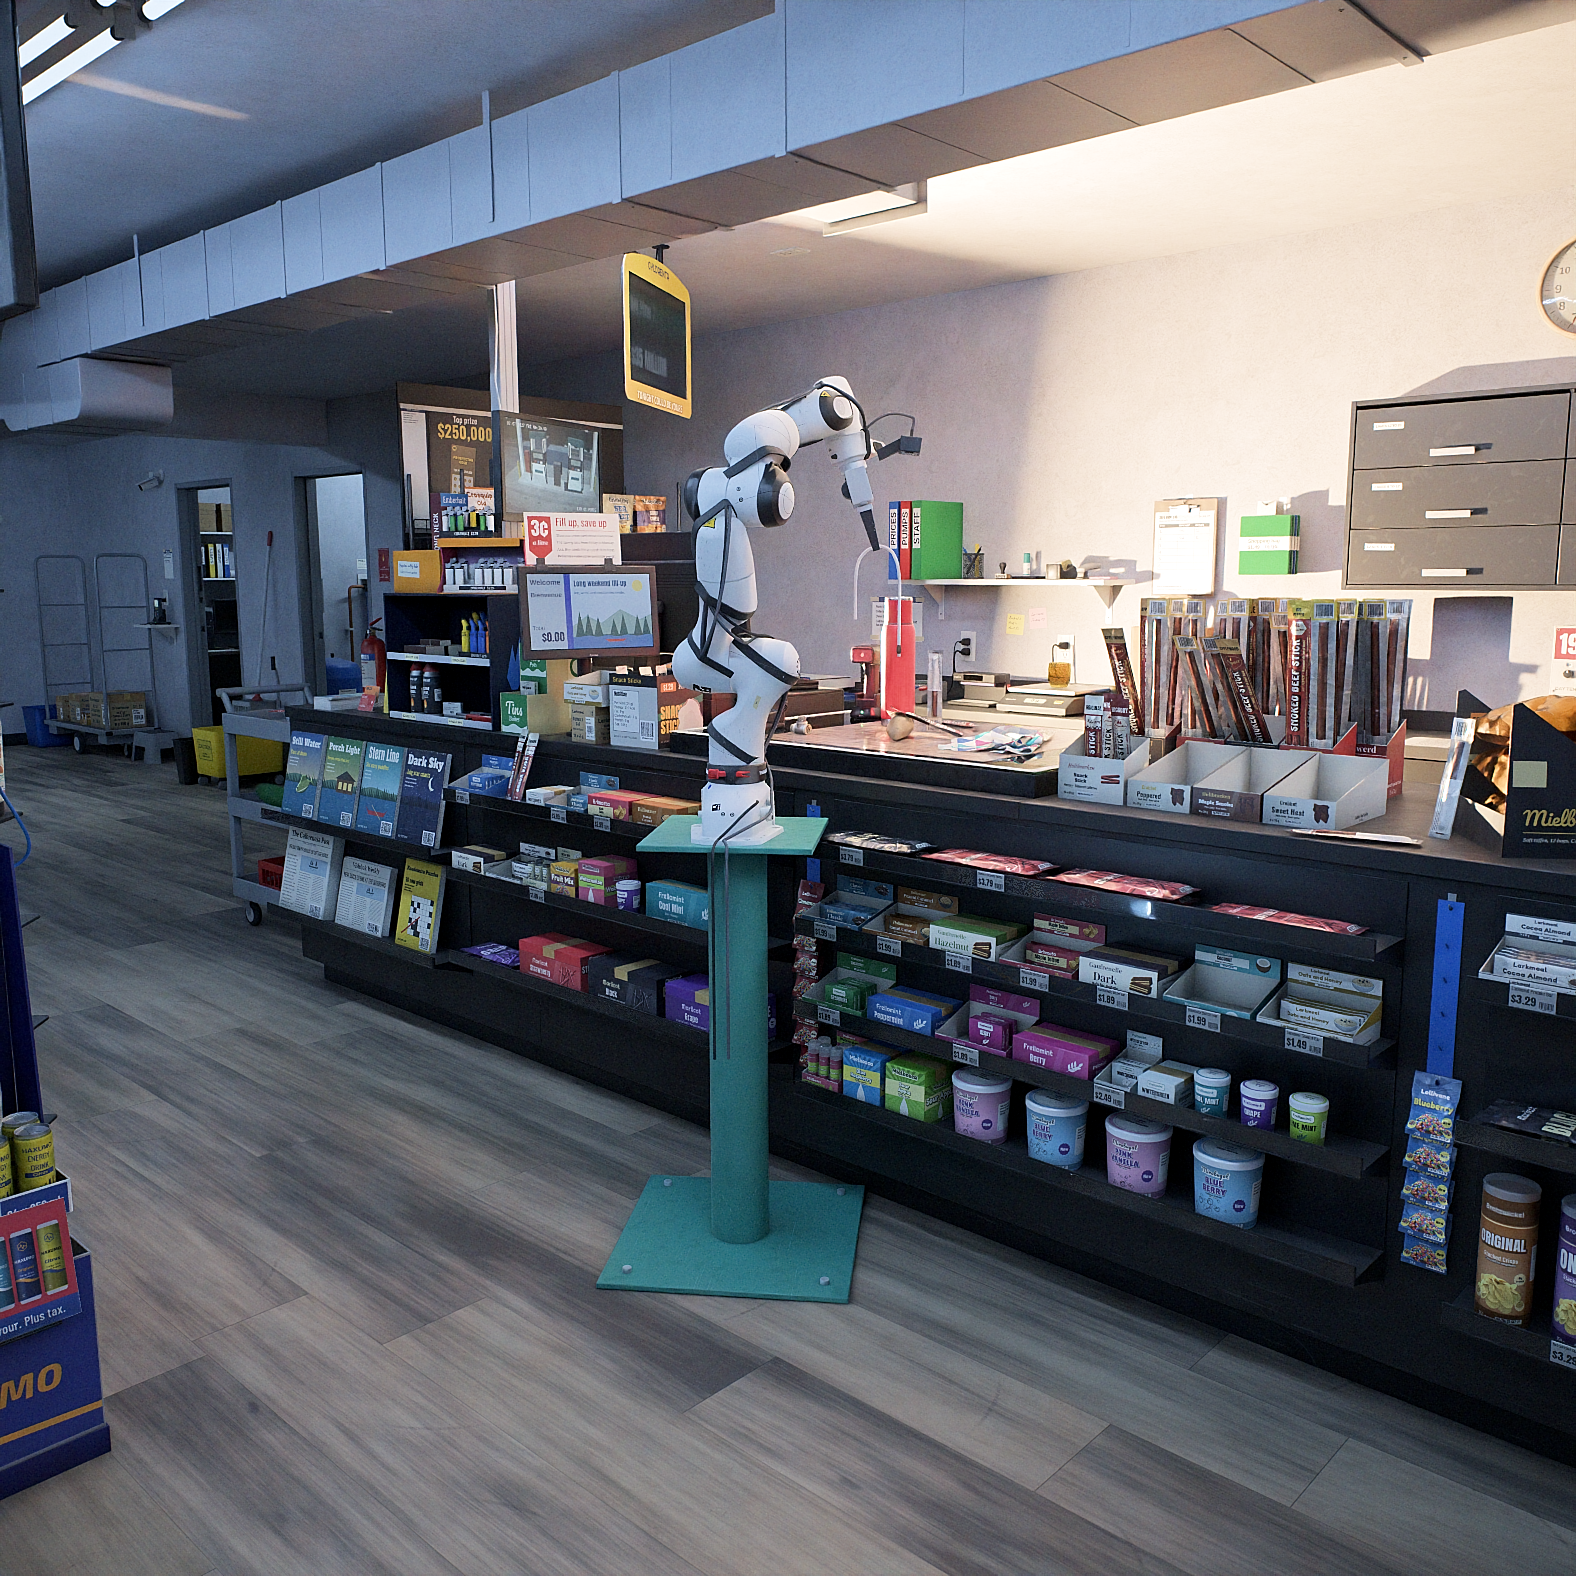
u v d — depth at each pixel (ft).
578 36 9.021
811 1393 7.680
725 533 8.340
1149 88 7.124
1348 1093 7.431
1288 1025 7.210
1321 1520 6.640
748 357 19.770
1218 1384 7.755
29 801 27.890
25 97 9.295
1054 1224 8.865
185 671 33.702
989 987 8.995
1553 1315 6.569
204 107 10.370
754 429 8.552
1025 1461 7.087
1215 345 15.023
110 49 9.221
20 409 16.989
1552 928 6.635
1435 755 12.517
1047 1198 8.880
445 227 10.580
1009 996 8.873
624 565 13.030
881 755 10.311
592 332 20.073
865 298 17.646
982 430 17.195
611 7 8.560
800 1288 8.725
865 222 9.944
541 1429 7.364
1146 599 9.216
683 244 14.725
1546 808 6.836
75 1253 7.163
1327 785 8.374
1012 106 7.393
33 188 12.526
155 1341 8.220
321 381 25.081
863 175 8.668
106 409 15.932
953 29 7.301
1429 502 13.093
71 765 33.160
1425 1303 7.284
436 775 13.046
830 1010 9.411
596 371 22.062
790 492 8.484
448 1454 7.157
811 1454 7.149
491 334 13.430
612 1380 7.810
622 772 11.310
